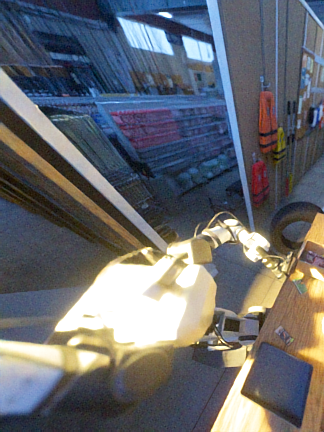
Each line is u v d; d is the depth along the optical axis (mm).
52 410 230
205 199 3044
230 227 734
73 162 607
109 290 381
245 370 596
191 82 7241
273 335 684
